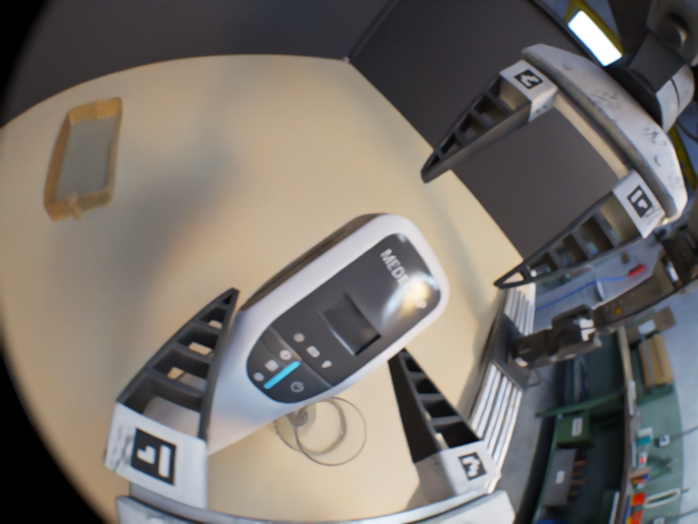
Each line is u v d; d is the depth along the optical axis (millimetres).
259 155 365
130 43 169
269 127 409
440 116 764
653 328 1786
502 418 361
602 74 107
